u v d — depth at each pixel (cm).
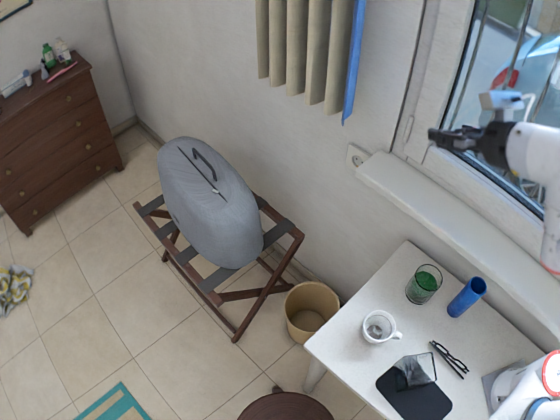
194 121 172.6
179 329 156.2
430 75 63.8
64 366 137.4
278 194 148.7
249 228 108.4
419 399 69.0
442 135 46.3
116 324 155.6
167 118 201.4
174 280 173.1
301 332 133.8
